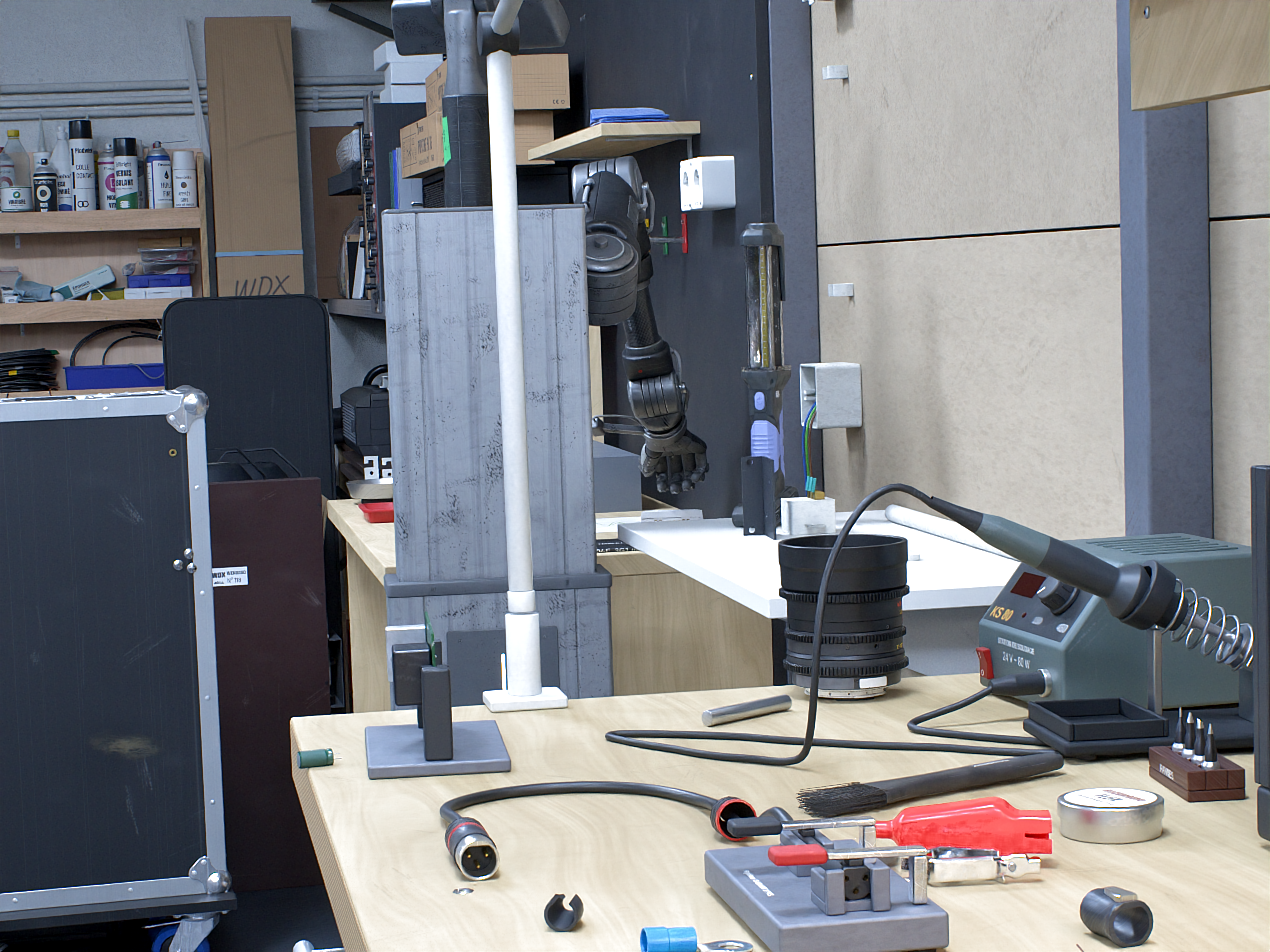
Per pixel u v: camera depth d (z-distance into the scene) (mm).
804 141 3434
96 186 7071
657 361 3472
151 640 4289
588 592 2957
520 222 2927
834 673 1603
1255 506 1166
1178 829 1225
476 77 3074
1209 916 1062
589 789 1356
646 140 3922
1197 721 1307
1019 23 2621
